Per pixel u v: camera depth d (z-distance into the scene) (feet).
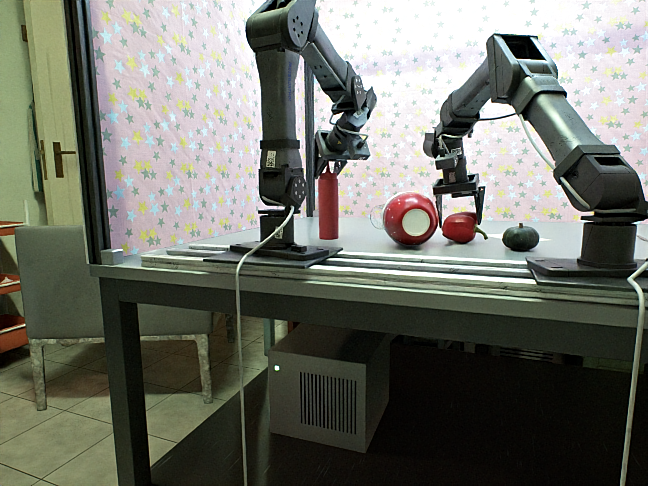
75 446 4.783
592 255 1.906
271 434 3.650
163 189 3.293
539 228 4.335
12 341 6.703
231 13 4.024
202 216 3.762
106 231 2.699
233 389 6.048
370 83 5.441
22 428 5.142
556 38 4.663
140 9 2.995
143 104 3.063
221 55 3.909
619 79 4.519
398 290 2.013
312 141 5.752
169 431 5.051
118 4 2.820
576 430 3.665
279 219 2.420
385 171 5.542
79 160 2.600
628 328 1.731
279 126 2.384
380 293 2.047
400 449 3.431
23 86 7.525
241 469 3.213
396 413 3.957
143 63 3.045
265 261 2.268
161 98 3.227
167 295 2.557
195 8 3.541
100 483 4.193
